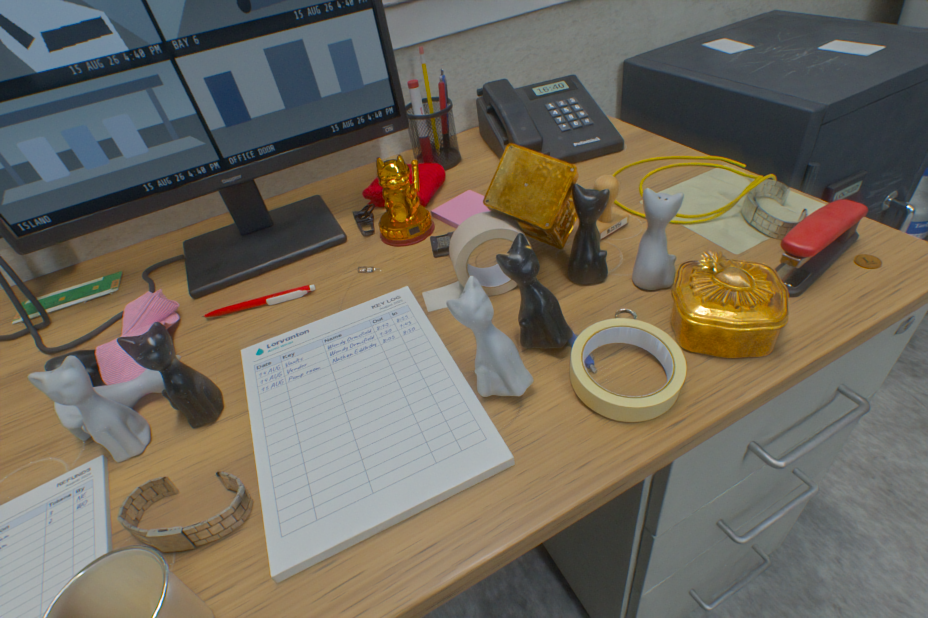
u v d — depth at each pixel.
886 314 0.479
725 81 0.863
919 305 0.505
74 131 0.558
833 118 0.765
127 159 0.595
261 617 0.352
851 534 1.019
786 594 0.957
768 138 0.815
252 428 0.466
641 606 0.708
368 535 0.382
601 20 0.977
